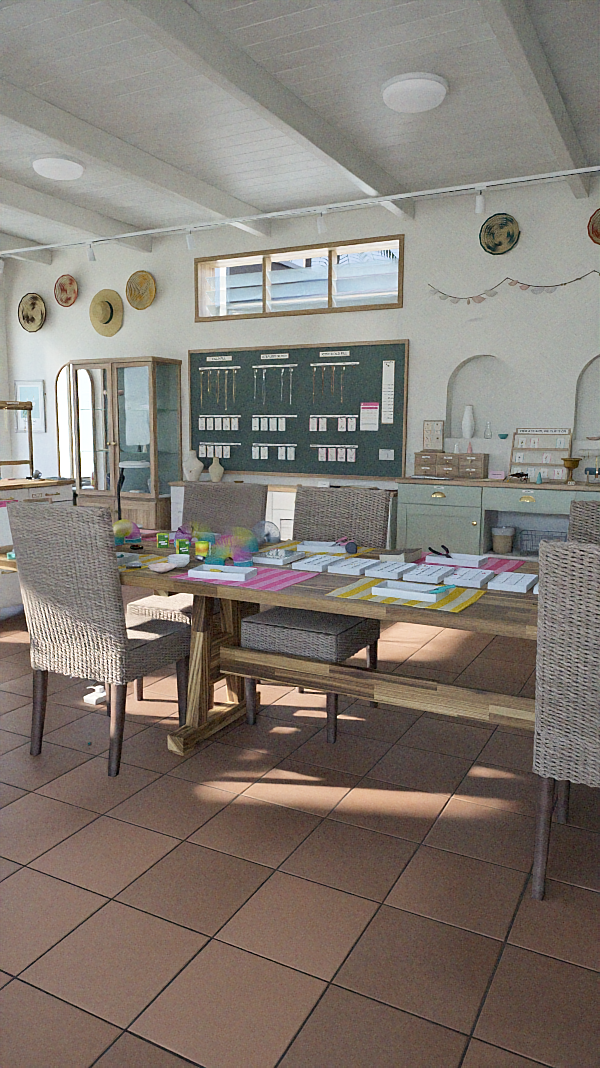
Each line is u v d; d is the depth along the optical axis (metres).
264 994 1.694
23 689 3.633
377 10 3.013
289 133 3.849
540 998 1.688
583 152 4.548
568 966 1.789
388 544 5.507
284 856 2.238
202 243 6.280
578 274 4.974
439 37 3.219
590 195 4.881
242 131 4.261
